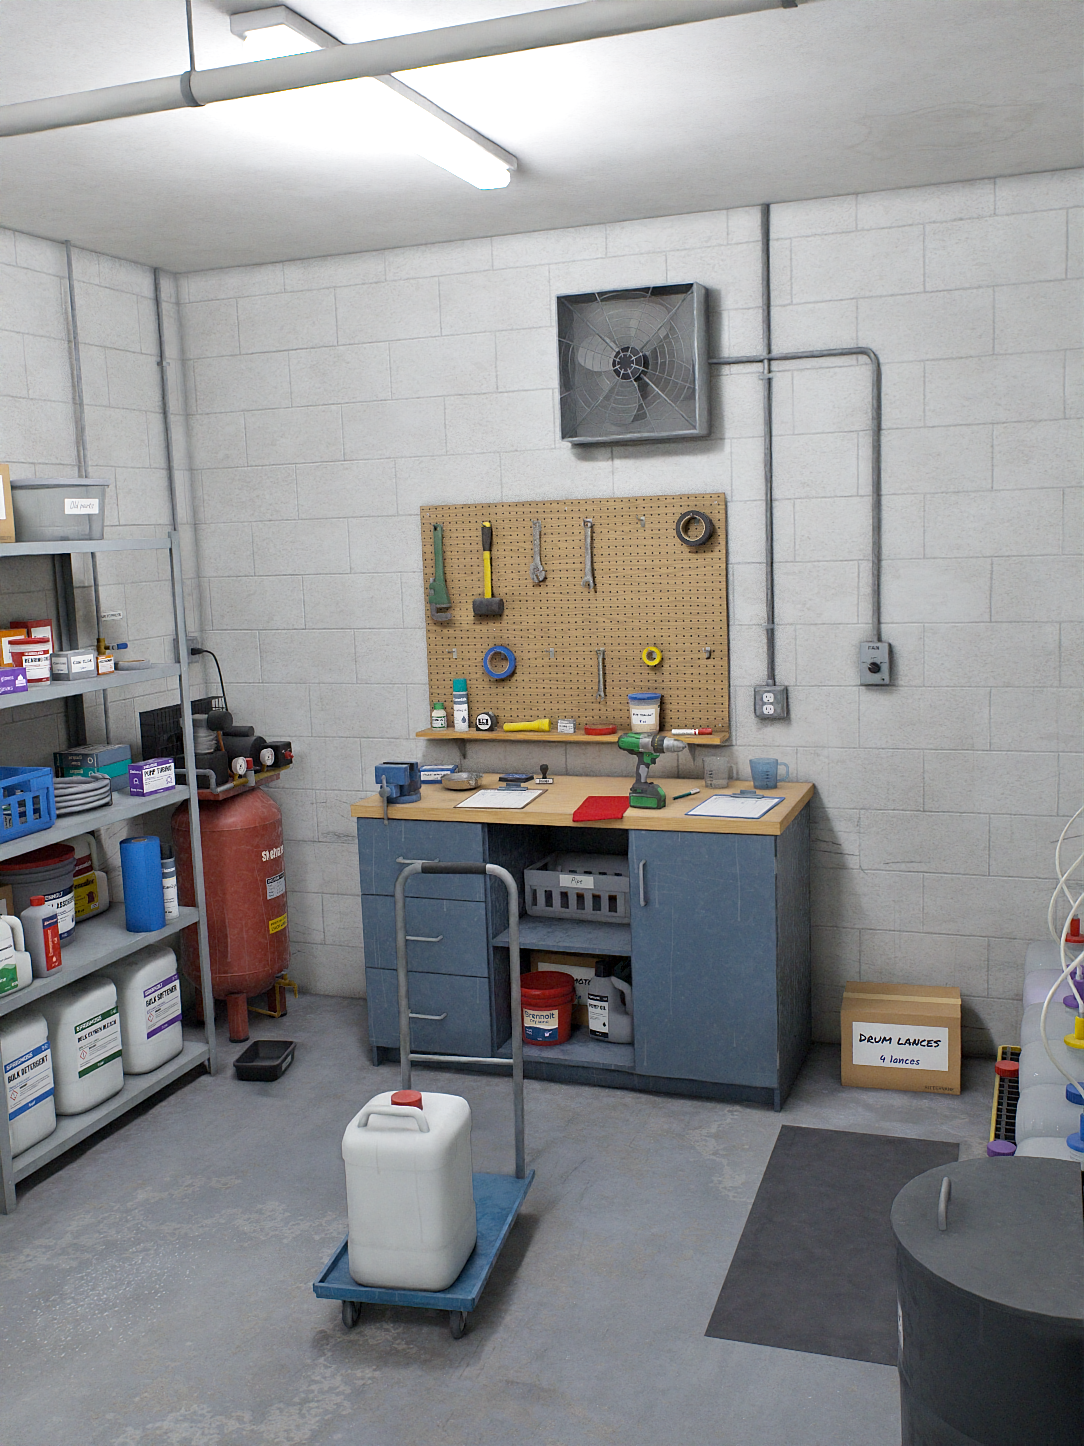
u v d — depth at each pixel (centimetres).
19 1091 377.6
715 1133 398.8
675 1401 277.9
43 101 237.9
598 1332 302.7
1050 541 417.0
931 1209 225.0
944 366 420.2
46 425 443.7
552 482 469.3
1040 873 432.2
